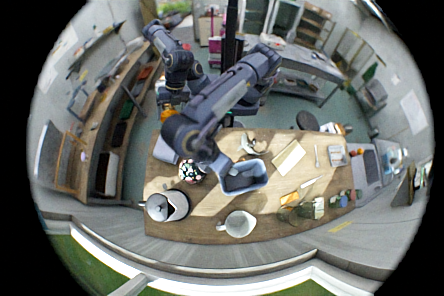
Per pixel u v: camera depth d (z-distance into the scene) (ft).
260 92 2.180
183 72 1.110
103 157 3.696
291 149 2.482
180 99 1.259
